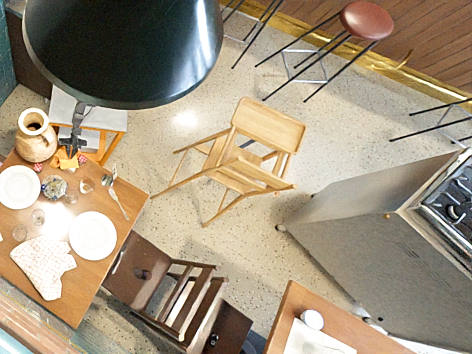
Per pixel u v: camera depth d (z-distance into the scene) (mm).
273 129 1624
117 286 1647
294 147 1589
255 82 2612
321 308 1347
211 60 345
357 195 1768
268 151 2398
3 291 1112
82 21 305
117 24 292
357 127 2465
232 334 1569
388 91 2576
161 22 288
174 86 332
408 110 2515
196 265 1441
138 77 318
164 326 1336
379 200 1573
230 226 2204
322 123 2478
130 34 294
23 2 1752
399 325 1759
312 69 2654
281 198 2272
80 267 1408
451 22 2110
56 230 1465
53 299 1352
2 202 1491
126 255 1701
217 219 2221
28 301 1252
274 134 1615
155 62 310
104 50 308
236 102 2547
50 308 1350
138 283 1652
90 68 323
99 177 1553
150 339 1965
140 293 1635
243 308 2024
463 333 1480
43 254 1383
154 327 1635
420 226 1353
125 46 301
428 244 1384
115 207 1501
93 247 1427
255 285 2071
